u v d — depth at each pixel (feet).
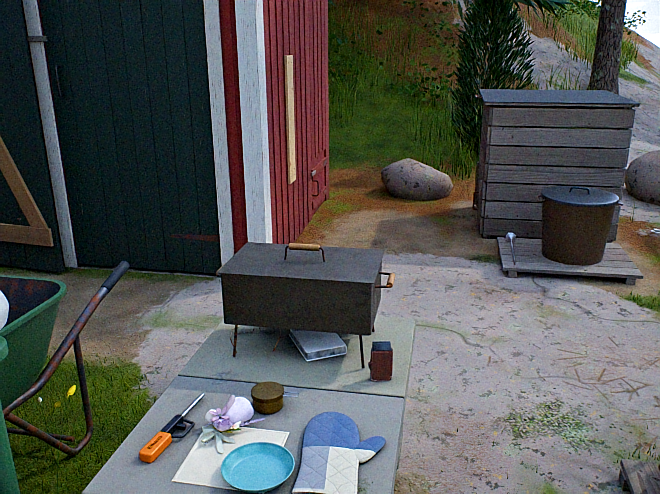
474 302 10.108
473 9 18.892
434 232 13.678
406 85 23.154
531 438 6.709
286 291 5.223
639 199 16.170
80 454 6.491
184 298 10.320
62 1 10.060
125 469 4.150
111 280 6.733
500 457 6.411
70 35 10.222
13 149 10.692
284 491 3.942
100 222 11.273
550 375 7.942
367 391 5.041
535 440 6.676
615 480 6.074
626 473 5.885
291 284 5.192
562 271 10.898
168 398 4.958
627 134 11.998
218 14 9.610
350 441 4.325
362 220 14.585
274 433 4.506
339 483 3.929
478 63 19.533
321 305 5.204
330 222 14.443
